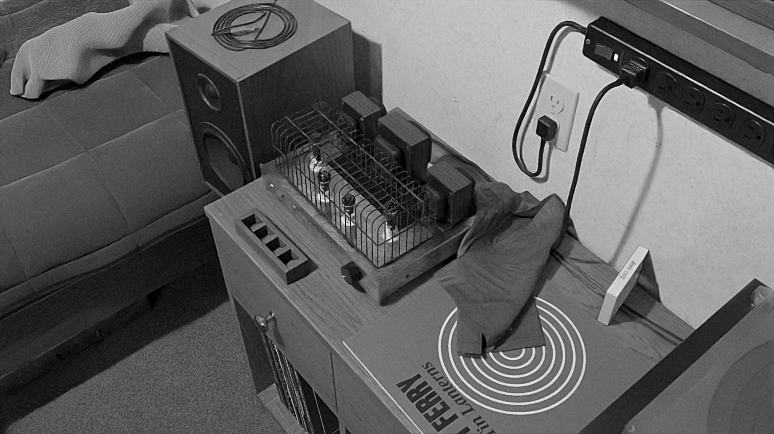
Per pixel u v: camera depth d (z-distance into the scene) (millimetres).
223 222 1272
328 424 1602
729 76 889
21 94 1742
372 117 1267
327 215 1208
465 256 1180
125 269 1696
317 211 1214
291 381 1546
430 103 1409
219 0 1948
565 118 1134
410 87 1436
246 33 1319
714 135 945
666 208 1066
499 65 1204
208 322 2015
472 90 1289
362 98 1289
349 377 1111
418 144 1183
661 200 1067
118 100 1744
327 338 1111
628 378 1055
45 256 1502
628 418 766
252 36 1313
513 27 1137
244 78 1230
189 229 1754
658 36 941
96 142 1652
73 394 1868
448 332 1109
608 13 985
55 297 1612
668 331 1110
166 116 1712
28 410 1839
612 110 1059
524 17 1109
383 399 1042
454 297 1140
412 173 1218
